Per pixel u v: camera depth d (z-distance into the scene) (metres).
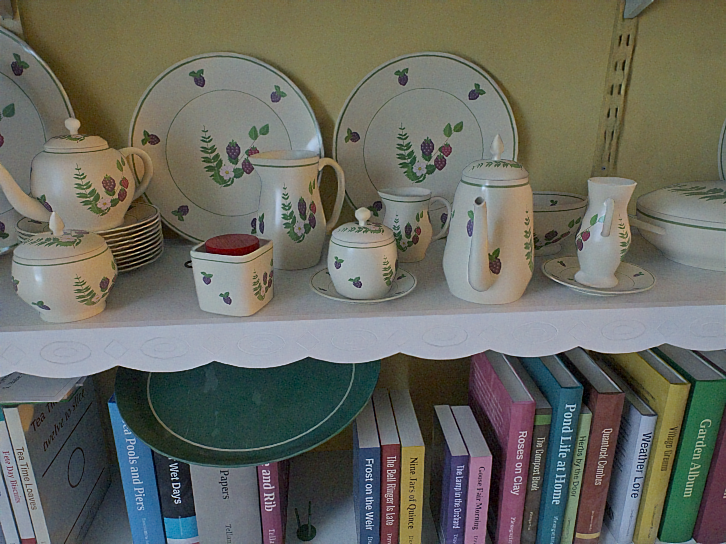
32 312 0.580
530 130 0.818
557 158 0.836
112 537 0.804
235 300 0.555
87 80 0.751
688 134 0.839
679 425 0.714
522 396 0.701
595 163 0.833
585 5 0.765
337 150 0.775
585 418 0.699
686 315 0.587
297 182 0.656
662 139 0.838
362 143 0.790
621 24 0.767
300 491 0.884
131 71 0.751
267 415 0.653
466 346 0.580
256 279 0.560
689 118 0.830
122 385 0.672
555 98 0.805
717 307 0.587
